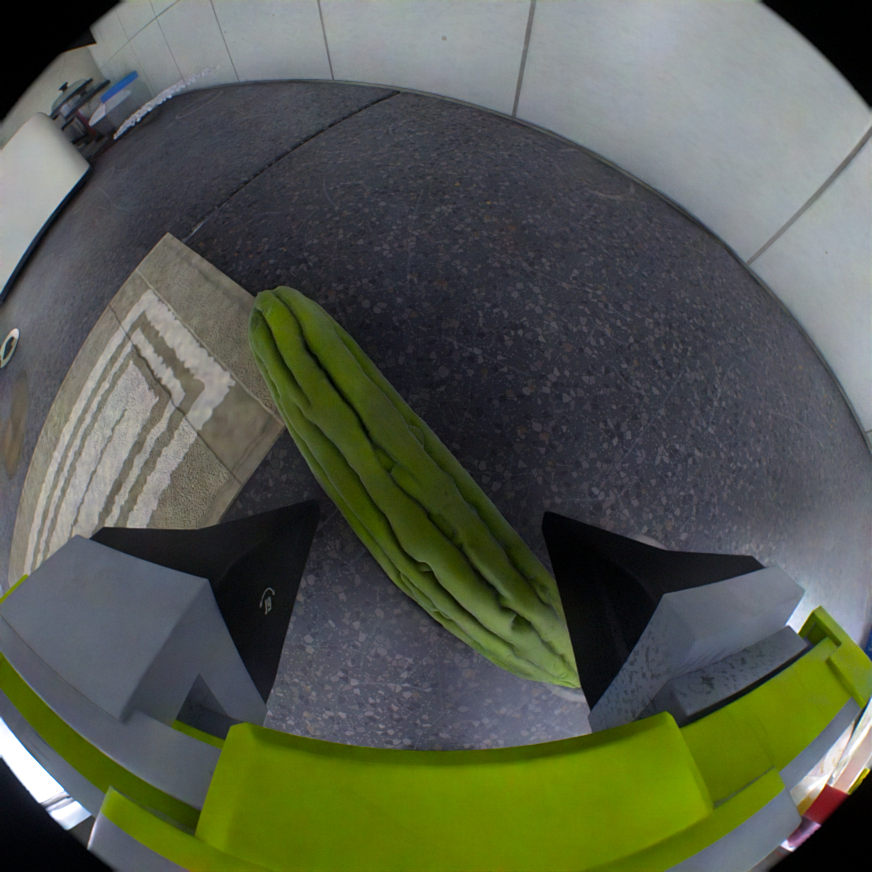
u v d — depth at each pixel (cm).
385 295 14.2
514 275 14.5
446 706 10.8
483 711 10.8
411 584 9.0
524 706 10.8
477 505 9.3
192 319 13.8
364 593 11.8
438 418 13.1
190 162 17.7
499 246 14.9
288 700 10.6
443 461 9.5
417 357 13.6
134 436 12.5
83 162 17.2
